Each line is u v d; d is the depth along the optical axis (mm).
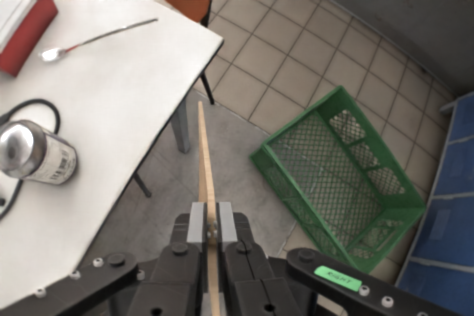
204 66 412
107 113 377
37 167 260
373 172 1138
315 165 1190
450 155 1113
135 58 396
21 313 51
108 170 366
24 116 359
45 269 332
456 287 752
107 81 384
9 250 327
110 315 75
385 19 1207
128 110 382
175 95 395
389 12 1158
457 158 1054
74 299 58
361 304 60
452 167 1062
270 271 73
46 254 336
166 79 397
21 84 365
